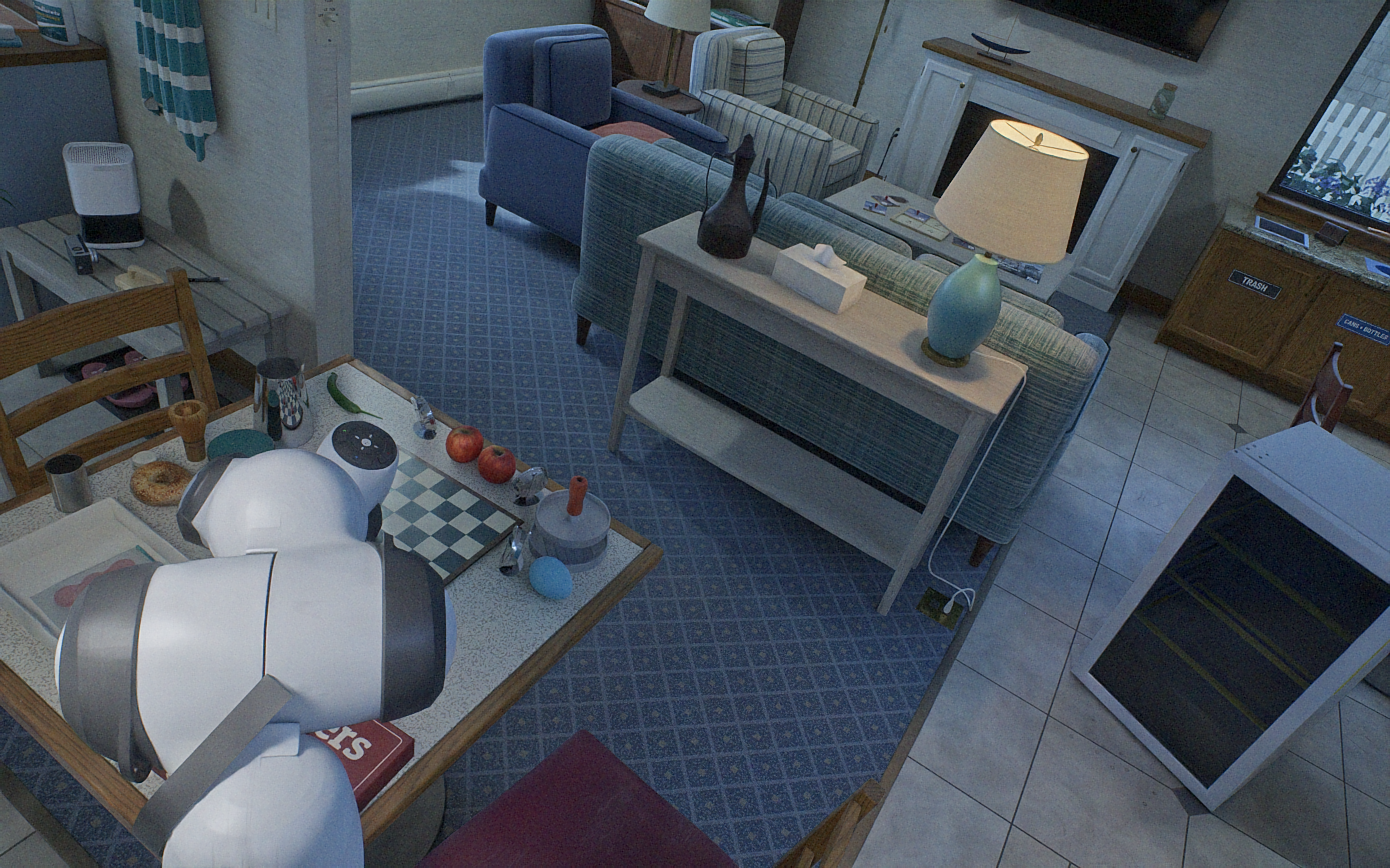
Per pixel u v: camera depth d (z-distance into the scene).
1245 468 2.027
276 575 0.511
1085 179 4.966
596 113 3.951
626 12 5.747
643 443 2.965
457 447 1.537
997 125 2.029
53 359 2.637
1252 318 4.363
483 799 1.843
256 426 1.479
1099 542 3.097
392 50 4.724
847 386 2.740
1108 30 4.584
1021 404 2.427
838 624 2.490
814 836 1.157
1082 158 1.978
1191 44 4.416
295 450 0.602
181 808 0.458
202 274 2.377
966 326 2.138
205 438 1.476
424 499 1.471
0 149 2.298
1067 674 2.532
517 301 3.532
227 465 0.702
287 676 0.488
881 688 2.335
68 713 0.463
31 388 2.517
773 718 2.179
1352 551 1.867
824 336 2.264
